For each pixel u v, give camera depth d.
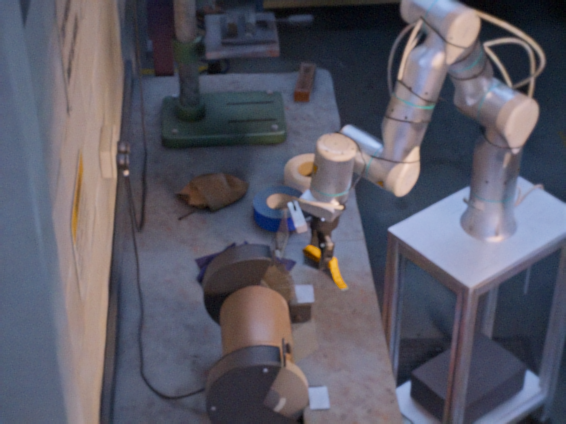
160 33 3.992
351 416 2.578
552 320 3.424
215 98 3.591
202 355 2.738
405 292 4.204
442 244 3.114
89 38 2.662
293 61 5.561
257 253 2.581
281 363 2.313
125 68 3.739
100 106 2.845
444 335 4.020
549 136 5.015
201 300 2.895
